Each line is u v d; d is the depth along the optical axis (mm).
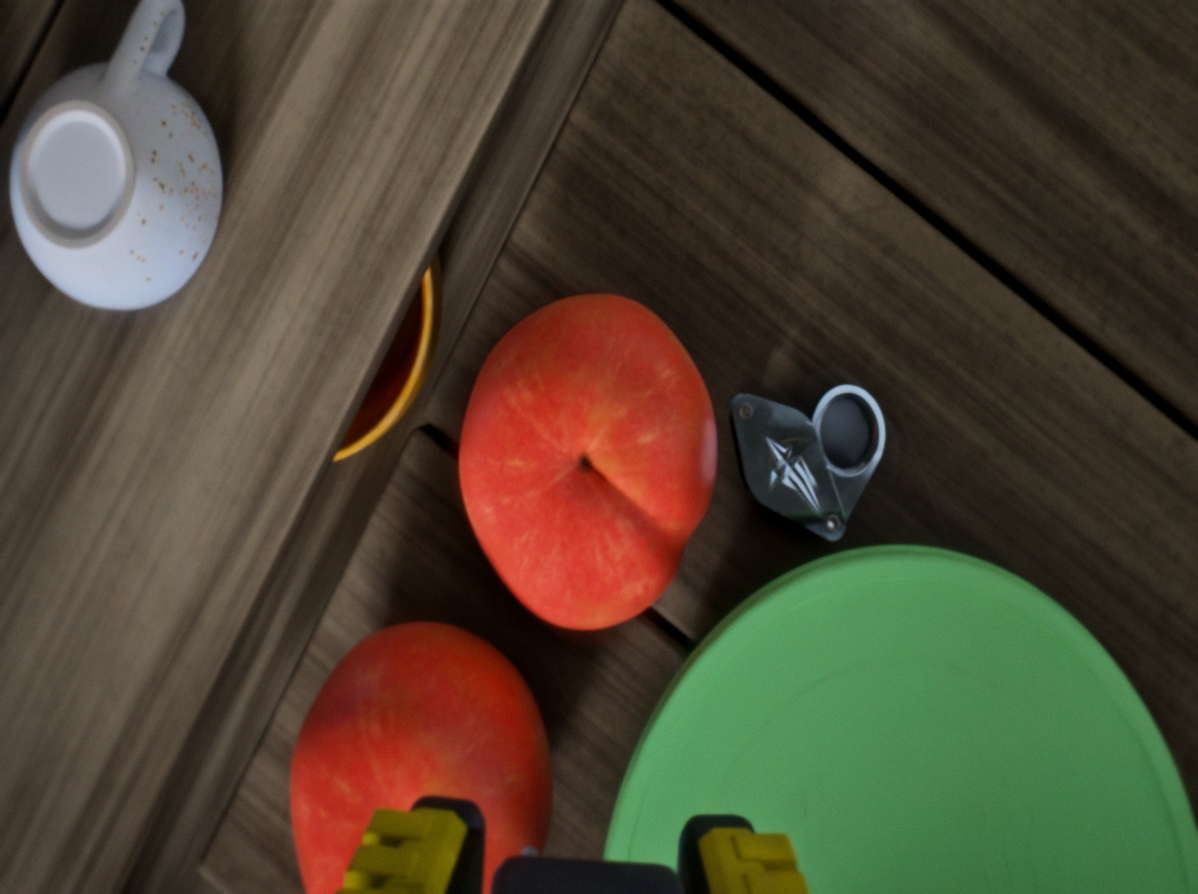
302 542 925
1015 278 525
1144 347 521
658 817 426
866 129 525
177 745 506
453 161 515
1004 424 521
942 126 525
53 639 507
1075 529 519
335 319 513
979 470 520
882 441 507
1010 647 428
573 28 941
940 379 521
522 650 517
